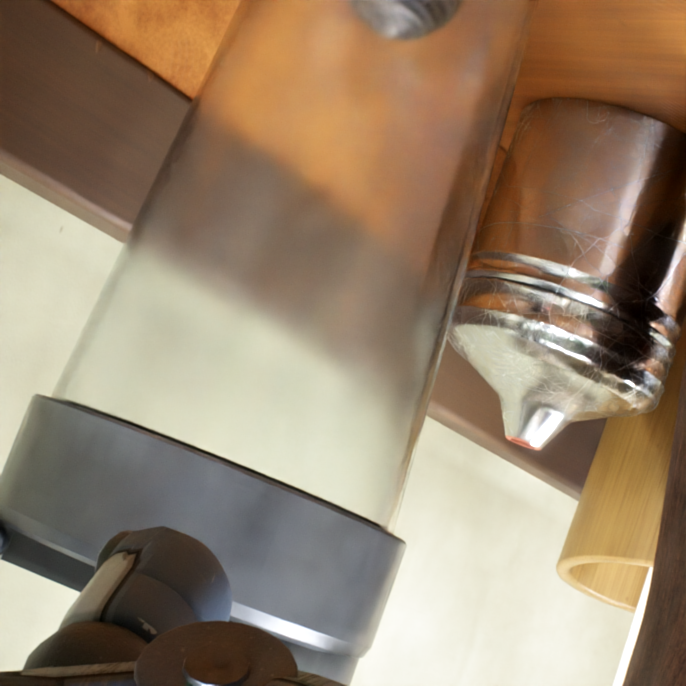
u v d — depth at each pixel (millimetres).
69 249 434
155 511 296
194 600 174
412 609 579
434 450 574
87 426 305
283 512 300
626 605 598
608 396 467
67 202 415
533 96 489
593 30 420
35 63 393
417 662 587
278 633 302
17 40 388
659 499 524
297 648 311
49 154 401
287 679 139
